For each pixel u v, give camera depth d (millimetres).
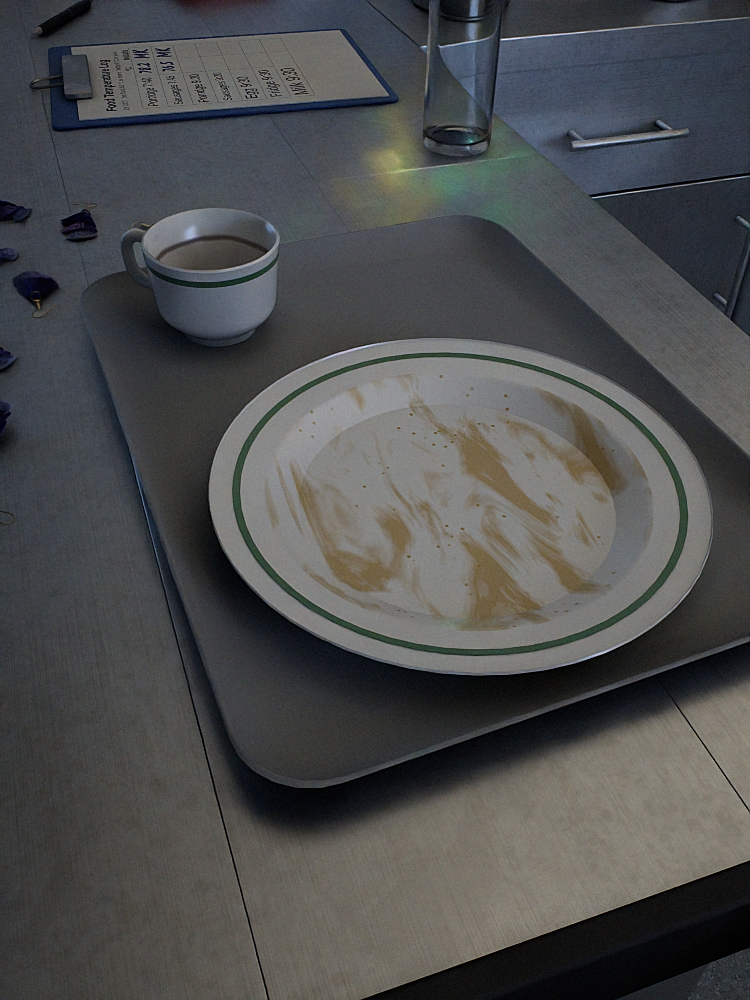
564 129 1227
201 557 474
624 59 1169
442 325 641
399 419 556
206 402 573
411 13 1165
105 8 1156
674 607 430
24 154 839
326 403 547
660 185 1342
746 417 580
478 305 660
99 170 817
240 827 377
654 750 406
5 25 1101
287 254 686
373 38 1092
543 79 1173
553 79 1177
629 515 492
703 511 479
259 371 597
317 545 478
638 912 350
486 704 415
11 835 372
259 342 621
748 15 1192
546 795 390
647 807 387
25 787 387
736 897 355
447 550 479
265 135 880
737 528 502
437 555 476
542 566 472
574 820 382
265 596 431
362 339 626
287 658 433
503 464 528
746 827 381
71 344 622
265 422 527
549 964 335
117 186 795
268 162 836
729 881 359
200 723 412
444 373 570
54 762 396
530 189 807
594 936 343
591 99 1212
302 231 743
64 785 388
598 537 488
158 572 476
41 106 921
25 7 1153
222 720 413
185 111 908
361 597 446
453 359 577
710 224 1408
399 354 578
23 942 342
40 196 779
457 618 444
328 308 653
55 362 607
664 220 1375
